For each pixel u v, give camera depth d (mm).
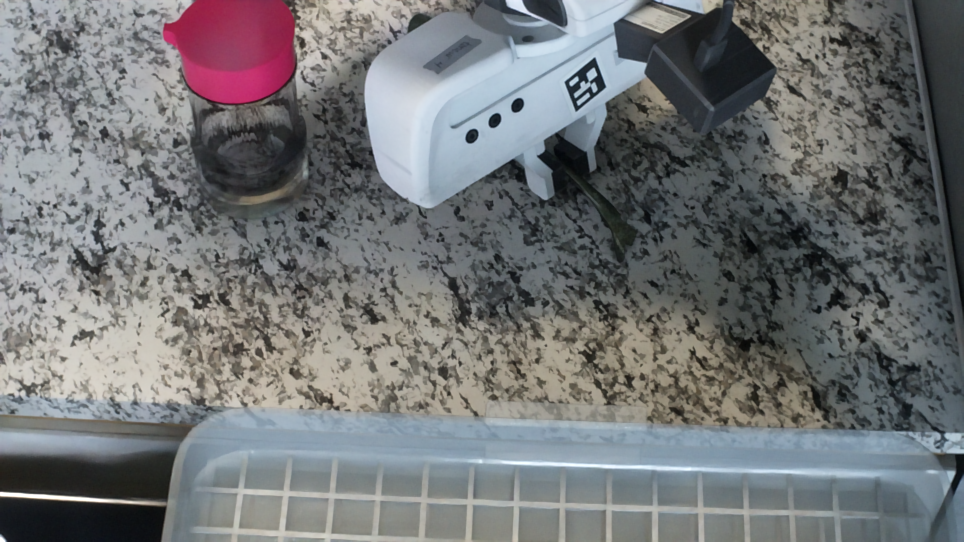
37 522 914
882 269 943
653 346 911
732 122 1007
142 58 1034
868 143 999
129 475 945
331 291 930
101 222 957
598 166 986
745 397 892
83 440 919
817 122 1009
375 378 897
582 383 896
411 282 934
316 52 1038
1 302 923
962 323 918
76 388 890
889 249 952
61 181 975
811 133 1003
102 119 1004
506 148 909
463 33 881
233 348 907
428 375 898
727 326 919
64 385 891
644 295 931
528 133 913
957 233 947
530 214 964
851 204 971
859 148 997
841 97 1021
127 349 906
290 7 1061
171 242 949
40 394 888
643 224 960
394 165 888
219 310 922
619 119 1008
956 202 952
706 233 957
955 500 932
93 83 1021
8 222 956
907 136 1003
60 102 1012
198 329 914
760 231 958
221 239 951
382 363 902
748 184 979
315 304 925
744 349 910
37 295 926
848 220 964
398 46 882
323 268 939
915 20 1059
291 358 904
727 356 907
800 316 923
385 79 872
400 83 864
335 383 895
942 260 948
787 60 1039
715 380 898
